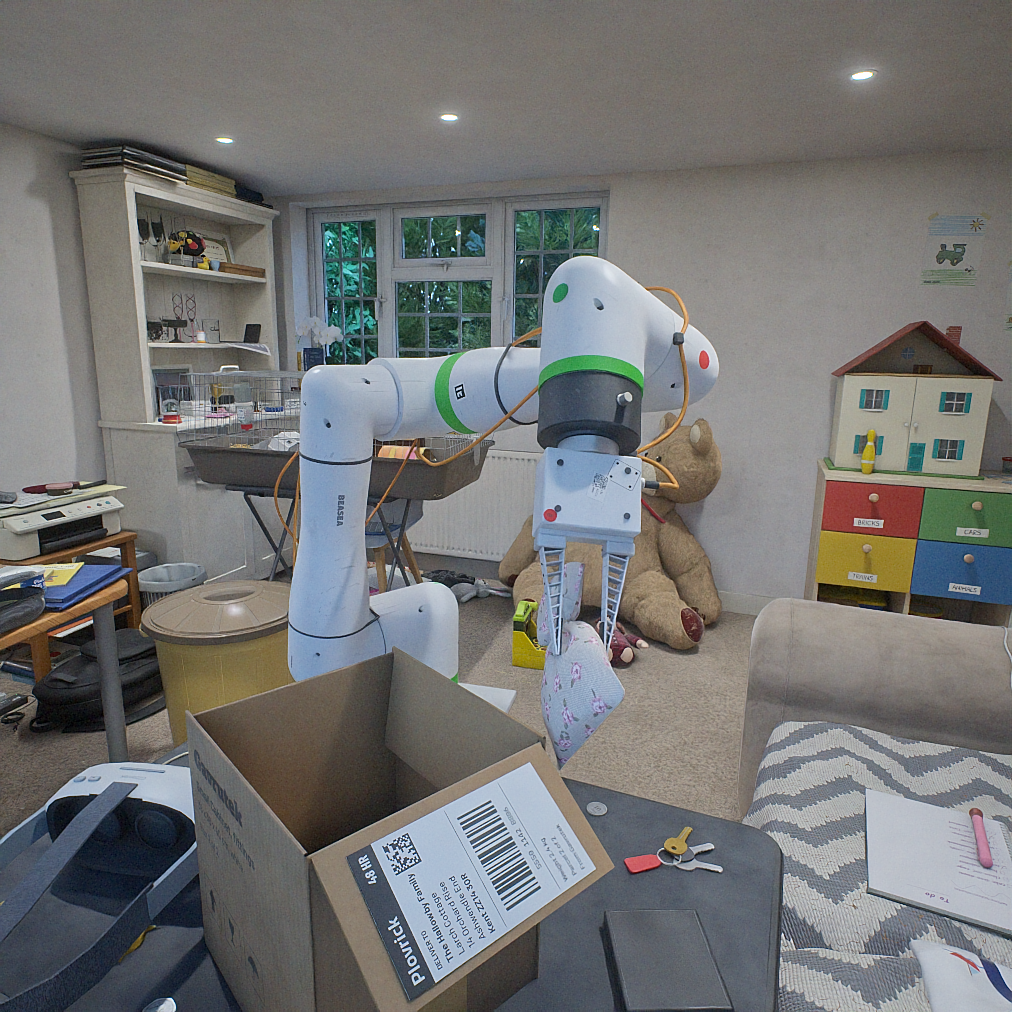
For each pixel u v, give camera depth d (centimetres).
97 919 66.7
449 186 358.7
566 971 62.0
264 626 195.0
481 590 359.3
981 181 282.5
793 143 277.4
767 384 324.9
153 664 251.3
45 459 296.4
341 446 97.1
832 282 307.7
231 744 62.2
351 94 231.8
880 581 281.0
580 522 62.1
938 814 125.1
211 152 305.8
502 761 53.8
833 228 303.6
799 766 139.8
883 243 298.3
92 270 302.3
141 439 312.1
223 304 380.5
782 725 158.9
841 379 293.7
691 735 236.8
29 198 280.4
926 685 154.2
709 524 346.5
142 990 59.5
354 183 359.9
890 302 301.6
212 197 329.3
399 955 41.4
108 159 288.3
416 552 406.1
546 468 63.2
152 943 64.1
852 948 101.8
